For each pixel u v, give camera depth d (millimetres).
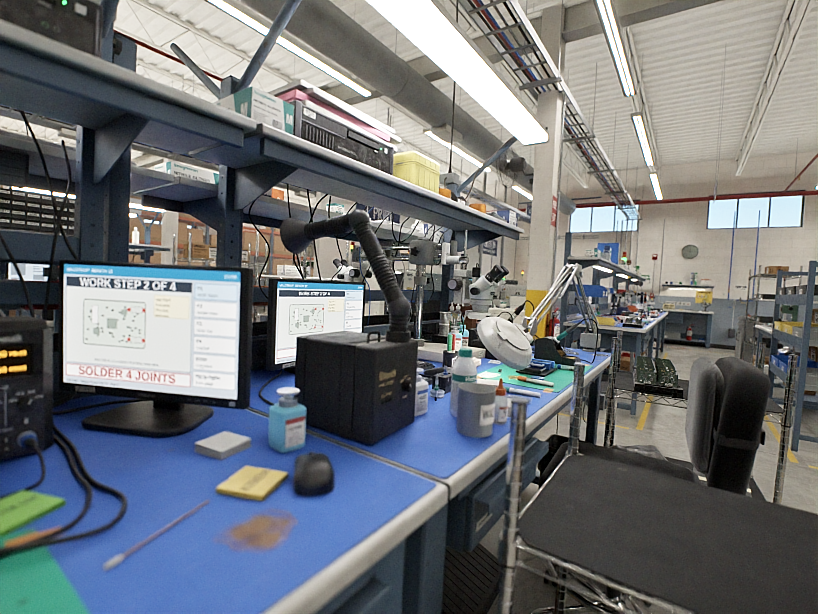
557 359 1731
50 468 620
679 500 779
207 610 374
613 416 2084
